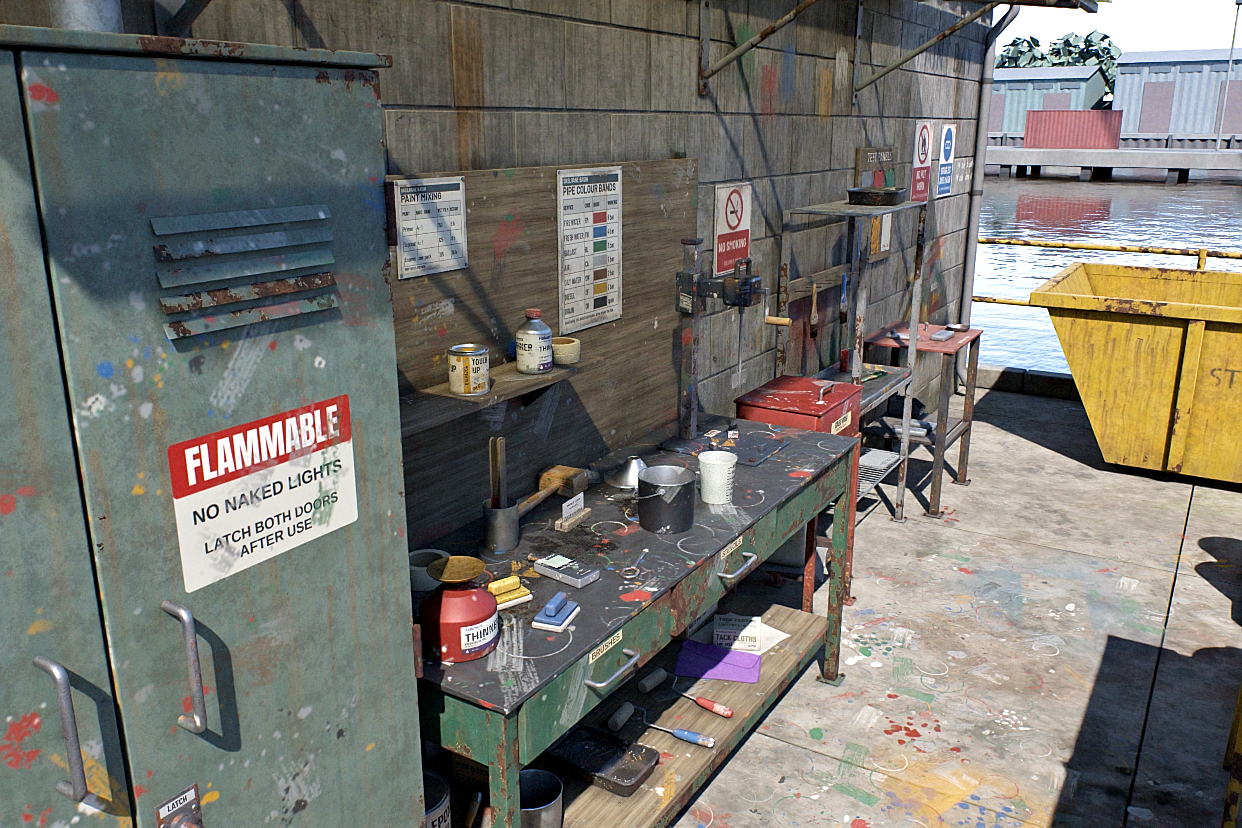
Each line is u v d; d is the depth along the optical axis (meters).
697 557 2.318
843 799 2.812
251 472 1.298
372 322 1.443
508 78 2.464
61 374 1.068
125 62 1.077
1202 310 4.959
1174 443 5.170
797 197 4.126
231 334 1.242
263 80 1.228
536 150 2.601
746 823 2.715
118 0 1.393
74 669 1.128
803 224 4.223
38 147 1.013
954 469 5.510
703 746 2.675
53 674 1.066
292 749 1.430
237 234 1.228
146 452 1.166
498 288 2.479
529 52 2.518
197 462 1.226
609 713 2.826
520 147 2.543
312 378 1.363
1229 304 6.126
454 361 2.220
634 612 2.063
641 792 2.490
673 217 3.176
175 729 1.255
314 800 1.482
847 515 3.255
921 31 5.223
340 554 1.455
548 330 2.426
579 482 2.693
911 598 4.008
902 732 3.122
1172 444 5.176
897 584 4.130
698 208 3.404
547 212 2.605
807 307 4.391
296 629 1.403
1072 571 4.248
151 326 1.148
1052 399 6.916
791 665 3.090
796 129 4.017
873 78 4.433
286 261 1.291
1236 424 5.039
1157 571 4.245
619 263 2.933
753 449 3.057
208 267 1.197
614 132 2.899
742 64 3.523
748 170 3.694
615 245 2.900
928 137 5.593
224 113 1.189
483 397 2.227
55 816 1.133
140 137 1.104
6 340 1.013
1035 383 6.998
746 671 3.039
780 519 2.756
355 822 1.565
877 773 2.920
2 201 0.991
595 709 2.845
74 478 1.096
